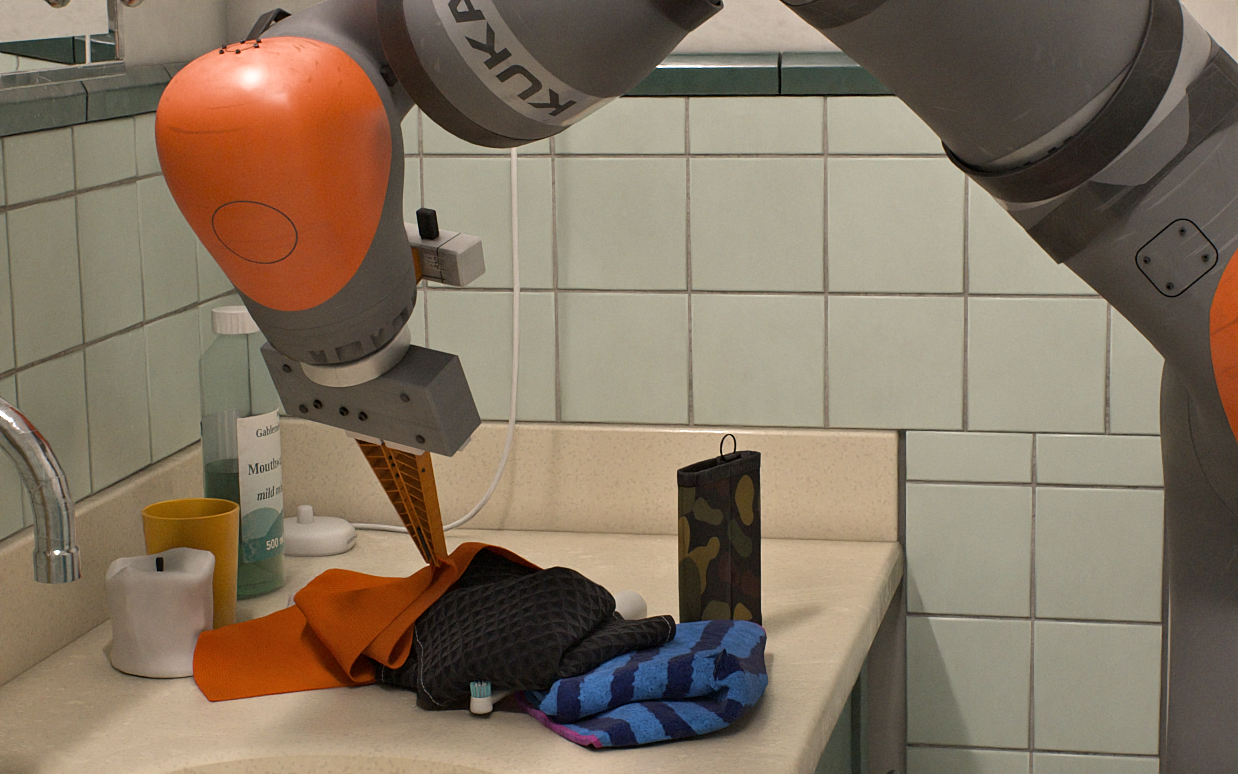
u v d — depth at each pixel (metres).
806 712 1.608
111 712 1.633
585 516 2.112
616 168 2.068
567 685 1.570
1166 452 1.413
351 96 1.428
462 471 2.128
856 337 2.051
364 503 2.151
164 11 1.997
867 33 1.221
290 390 1.604
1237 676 1.366
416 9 1.331
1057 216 1.285
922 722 2.093
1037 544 2.048
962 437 2.046
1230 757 1.355
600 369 2.100
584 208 2.079
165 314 1.991
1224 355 1.268
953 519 2.059
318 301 1.473
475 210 2.099
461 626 1.629
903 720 2.106
